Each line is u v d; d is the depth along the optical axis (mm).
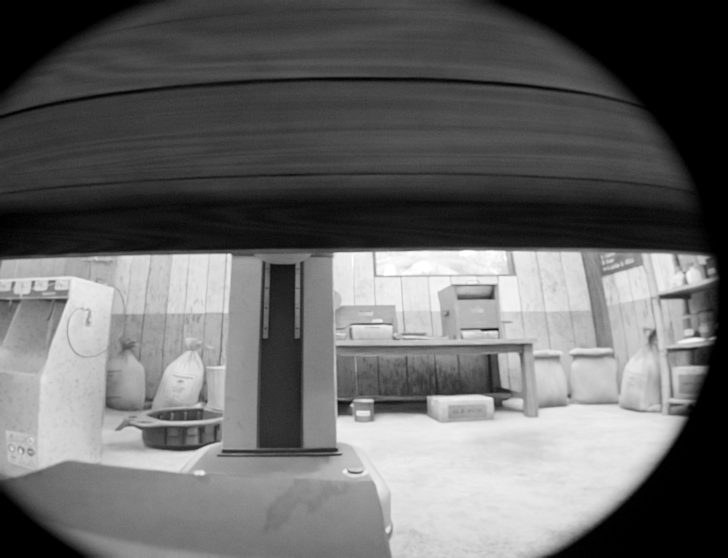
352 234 465
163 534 169
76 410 1113
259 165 382
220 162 374
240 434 753
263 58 228
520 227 462
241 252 477
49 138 307
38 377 980
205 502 217
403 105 281
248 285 837
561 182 408
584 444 1335
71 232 479
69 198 448
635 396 1846
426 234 463
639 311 2224
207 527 181
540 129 303
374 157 366
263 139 332
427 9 181
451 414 1979
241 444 747
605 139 307
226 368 786
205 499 222
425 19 190
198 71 238
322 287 849
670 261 1937
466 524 755
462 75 241
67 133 302
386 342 2094
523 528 698
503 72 234
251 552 156
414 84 254
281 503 219
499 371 2512
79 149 332
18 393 973
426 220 468
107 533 161
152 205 484
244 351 798
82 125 292
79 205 473
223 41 210
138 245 470
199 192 447
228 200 473
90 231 478
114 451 1347
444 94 264
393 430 1821
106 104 267
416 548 660
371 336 2294
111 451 1343
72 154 340
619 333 2418
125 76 236
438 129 314
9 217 491
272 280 844
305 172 399
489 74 238
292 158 368
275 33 205
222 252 476
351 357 2699
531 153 347
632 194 426
